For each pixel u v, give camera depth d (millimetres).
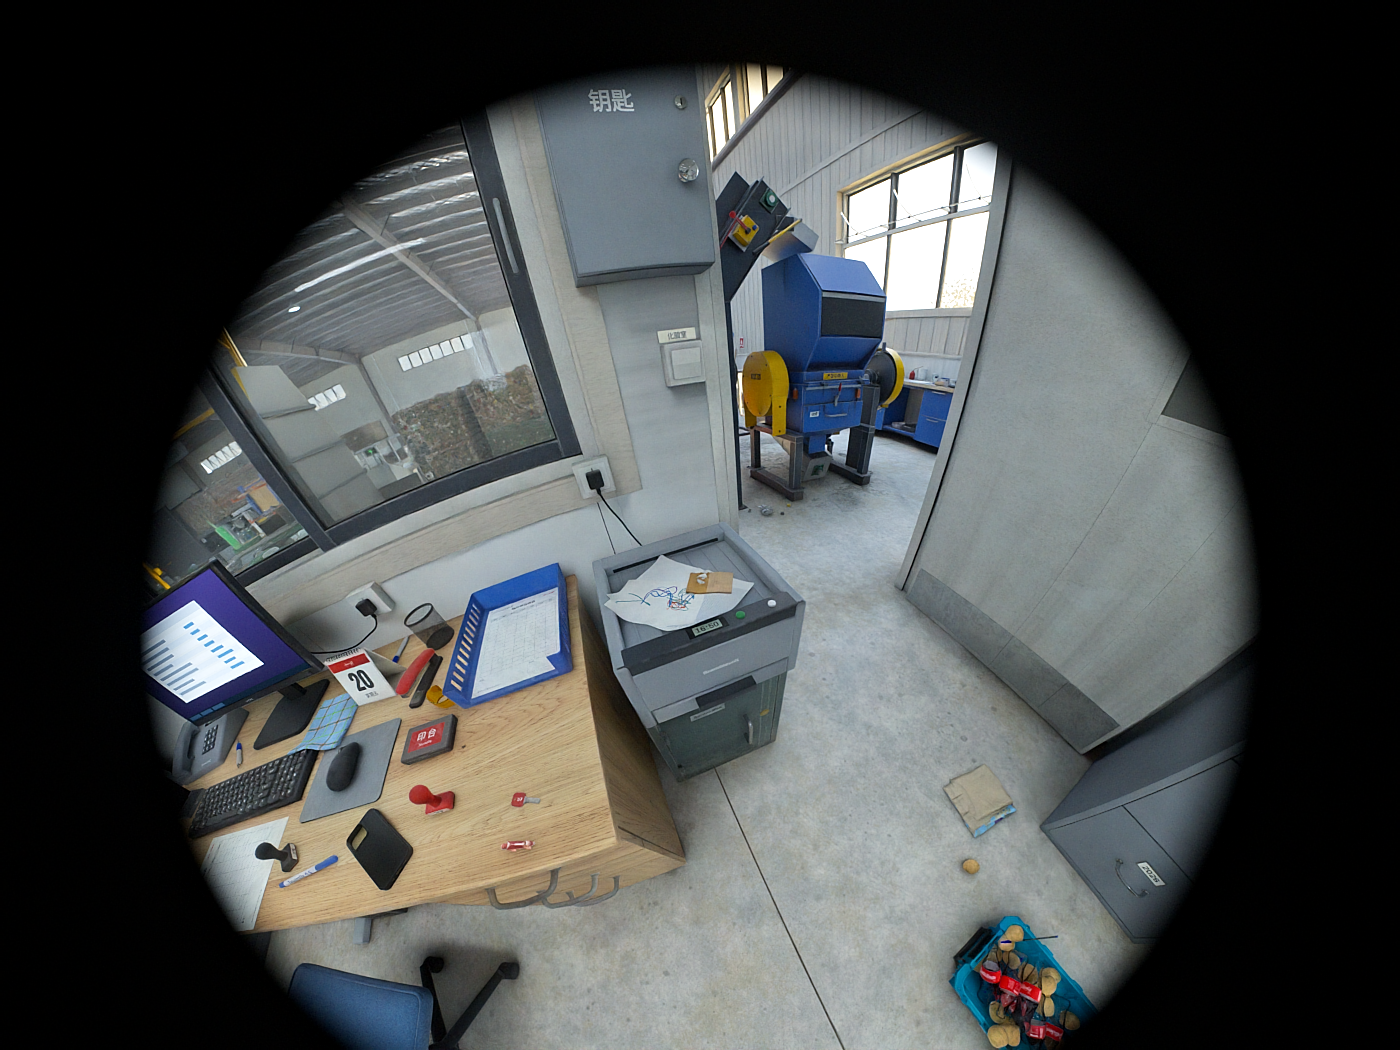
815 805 987
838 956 662
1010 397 790
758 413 2423
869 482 2881
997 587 1102
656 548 814
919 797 939
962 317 2628
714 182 4724
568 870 467
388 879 317
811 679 1364
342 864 332
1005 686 1169
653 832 636
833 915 742
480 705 552
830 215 3248
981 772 926
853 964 640
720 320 564
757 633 606
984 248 629
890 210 2611
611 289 470
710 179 374
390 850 347
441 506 622
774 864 873
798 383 2162
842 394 2268
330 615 620
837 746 1128
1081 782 792
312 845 348
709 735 924
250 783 410
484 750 480
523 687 567
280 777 423
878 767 1043
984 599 1177
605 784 430
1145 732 663
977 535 1118
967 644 1327
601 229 348
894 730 1133
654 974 680
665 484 787
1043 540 869
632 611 679
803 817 965
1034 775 887
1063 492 754
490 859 353
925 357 3289
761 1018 578
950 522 1221
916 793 951
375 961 646
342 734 513
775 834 939
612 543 840
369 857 337
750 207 1278
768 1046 527
